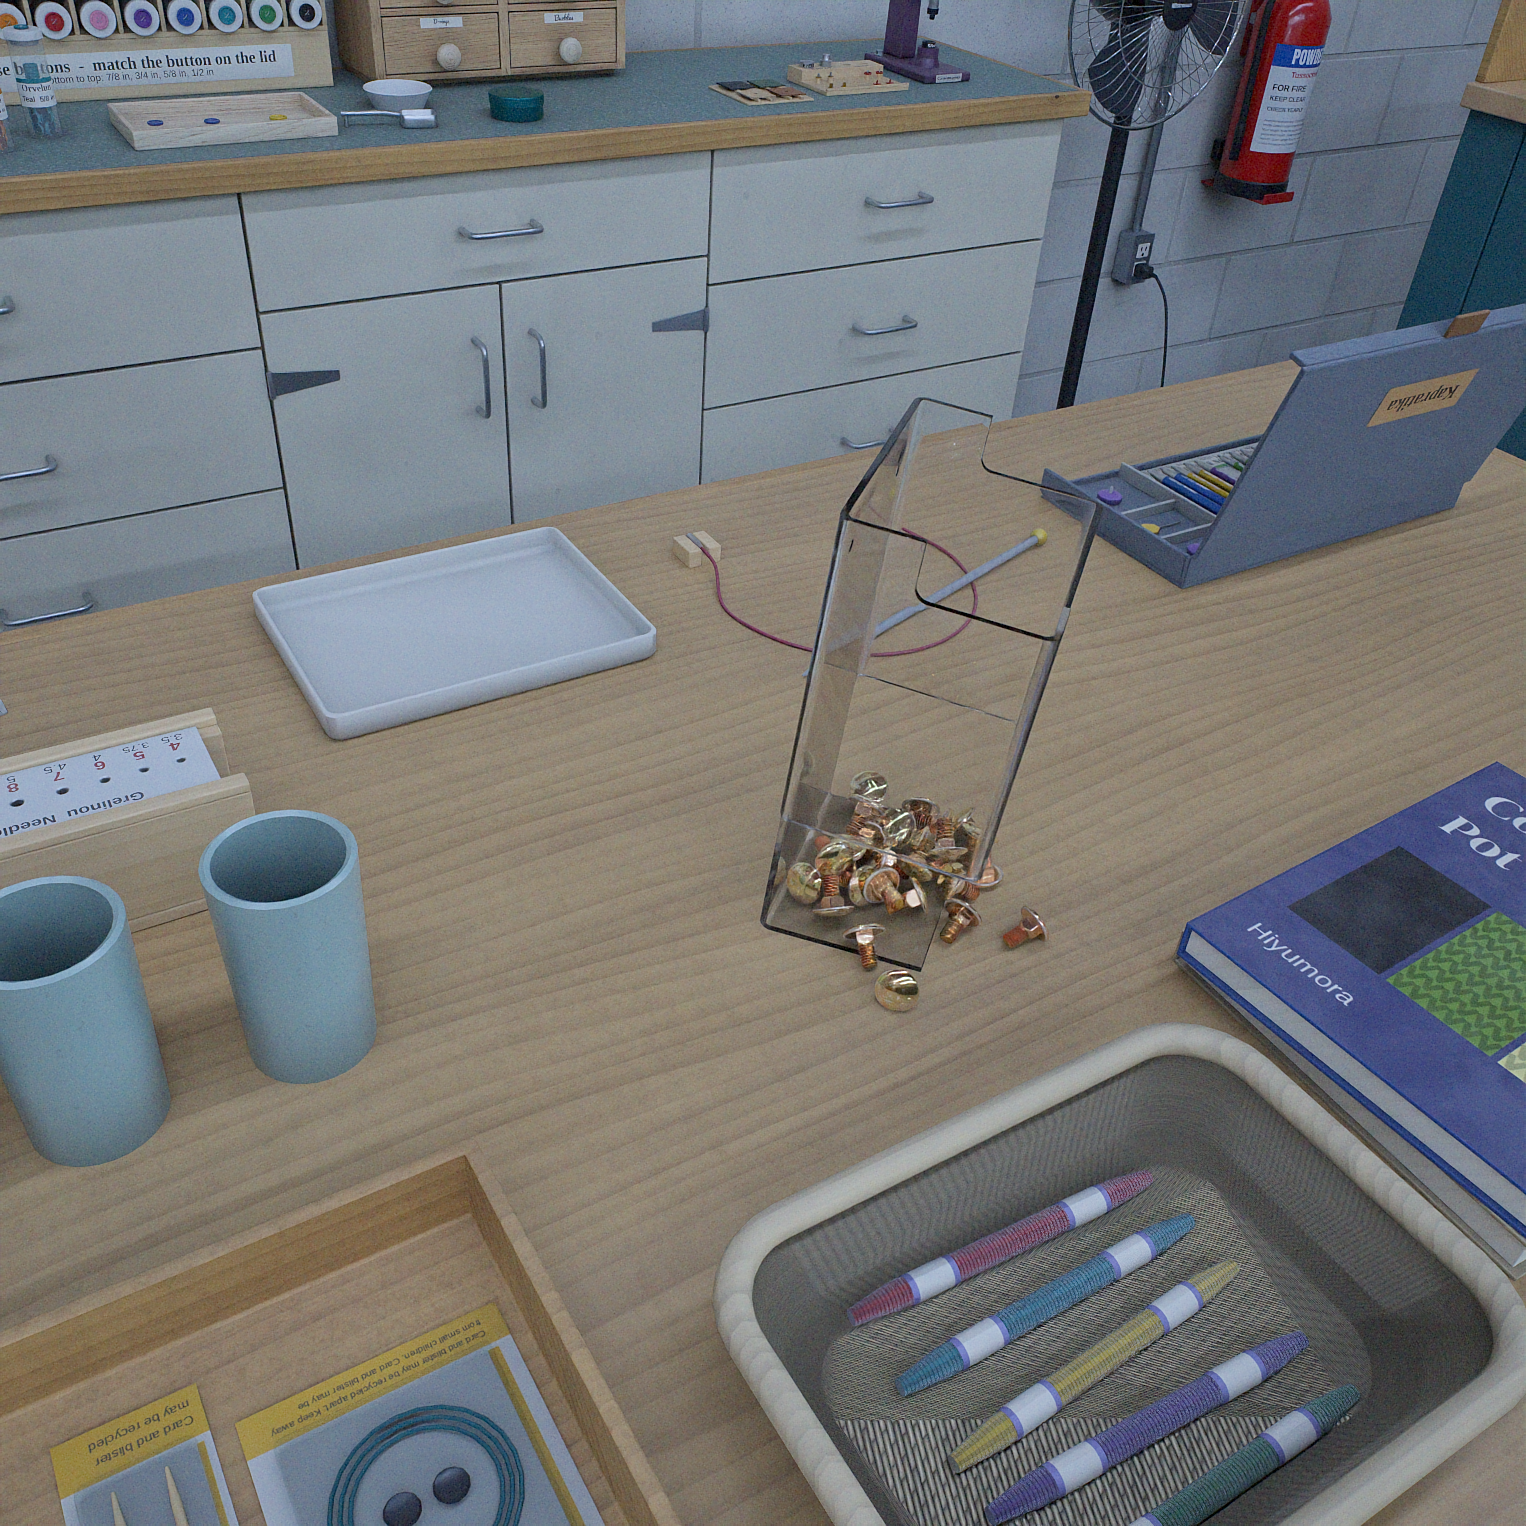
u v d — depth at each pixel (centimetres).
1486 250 242.8
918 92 213.2
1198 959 63.0
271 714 77.5
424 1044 59.5
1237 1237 53.4
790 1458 46.4
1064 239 294.6
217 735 66.0
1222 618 92.0
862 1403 47.3
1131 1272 51.9
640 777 75.0
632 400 210.5
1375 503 100.3
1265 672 87.1
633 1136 56.3
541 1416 46.5
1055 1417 47.3
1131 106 252.0
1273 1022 60.4
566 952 64.3
